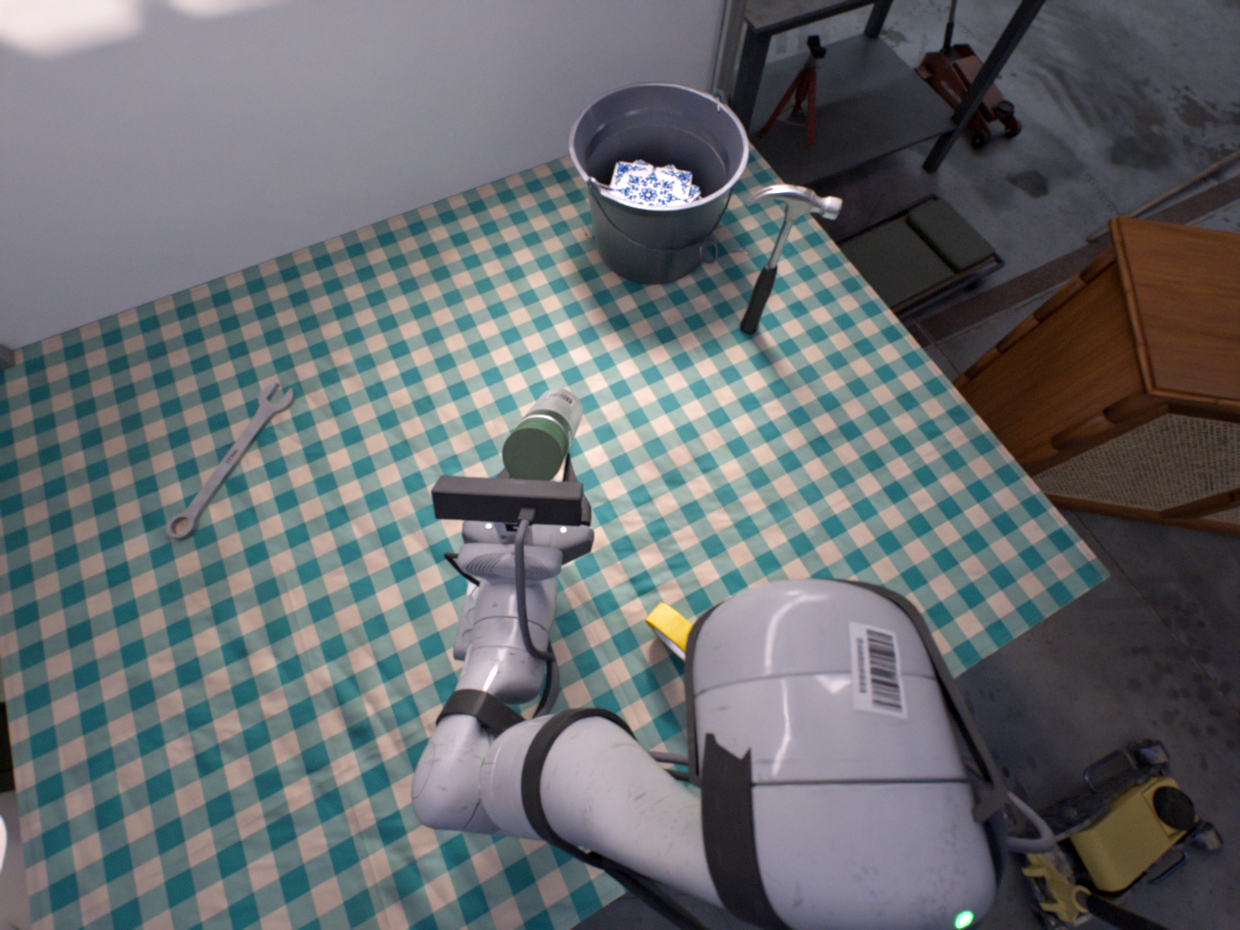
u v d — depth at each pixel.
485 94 1.016
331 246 1.108
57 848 0.728
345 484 0.924
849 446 0.974
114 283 0.986
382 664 0.822
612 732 0.300
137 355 1.004
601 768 0.268
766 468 0.954
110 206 0.882
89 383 0.981
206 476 0.923
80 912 0.704
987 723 1.516
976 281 2.021
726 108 0.955
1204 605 1.652
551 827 0.282
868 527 0.920
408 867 0.730
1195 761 1.494
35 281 0.922
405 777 0.768
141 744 0.775
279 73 0.839
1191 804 1.365
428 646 0.833
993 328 2.005
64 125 0.772
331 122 0.932
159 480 0.918
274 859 0.730
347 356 1.015
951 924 0.144
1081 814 1.331
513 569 0.456
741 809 0.164
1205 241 1.168
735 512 0.923
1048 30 2.659
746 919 0.165
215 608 0.845
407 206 1.135
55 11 0.678
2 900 1.011
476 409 0.982
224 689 0.804
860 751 0.158
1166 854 1.337
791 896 0.150
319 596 0.856
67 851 0.727
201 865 0.725
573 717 0.309
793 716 0.167
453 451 0.951
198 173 0.902
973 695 1.542
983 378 1.674
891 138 2.050
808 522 0.920
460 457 0.947
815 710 0.165
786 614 0.182
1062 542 0.919
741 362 1.032
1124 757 1.493
